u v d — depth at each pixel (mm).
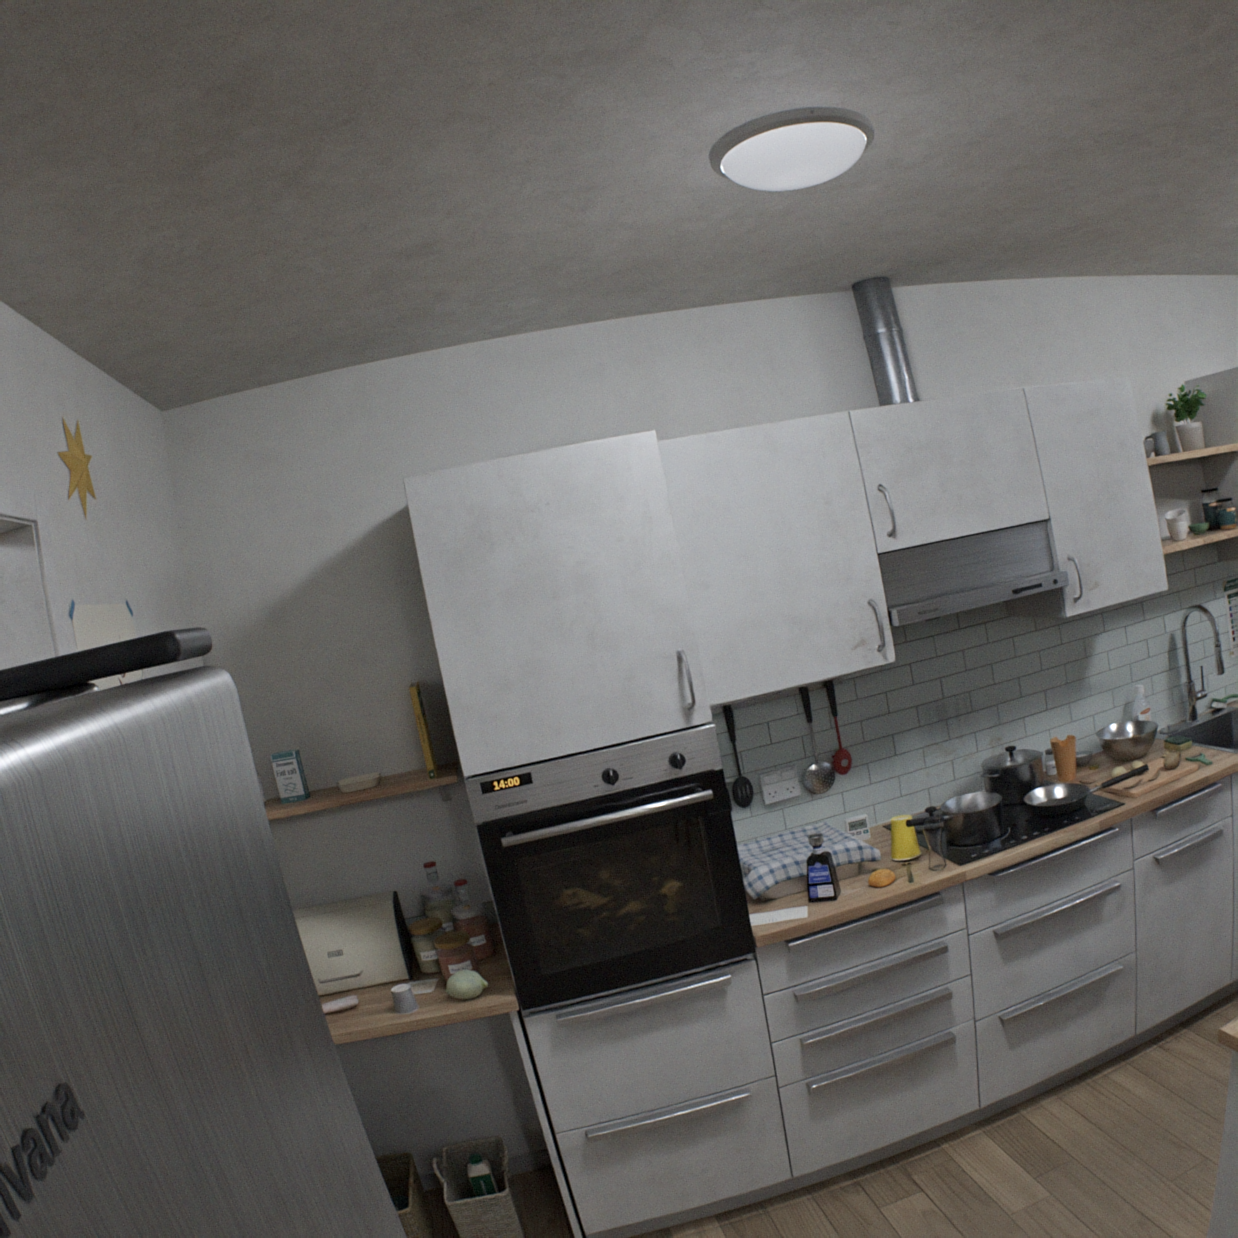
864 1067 2430
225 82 1069
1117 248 2777
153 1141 179
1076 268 3028
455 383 2816
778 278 2729
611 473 2309
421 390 2801
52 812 182
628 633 2323
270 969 330
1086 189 2134
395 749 2810
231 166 1319
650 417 2912
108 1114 162
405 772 2809
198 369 2363
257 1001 300
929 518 2691
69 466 1813
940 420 2693
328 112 1241
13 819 162
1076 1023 2575
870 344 2919
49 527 1641
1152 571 2833
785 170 1657
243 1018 279
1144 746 2936
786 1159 2427
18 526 1552
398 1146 2826
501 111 1377
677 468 2569
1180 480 3250
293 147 1321
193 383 2479
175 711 294
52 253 1392
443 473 2245
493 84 1280
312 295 2048
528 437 2855
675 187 1862
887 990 2459
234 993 278
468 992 2276
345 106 1237
